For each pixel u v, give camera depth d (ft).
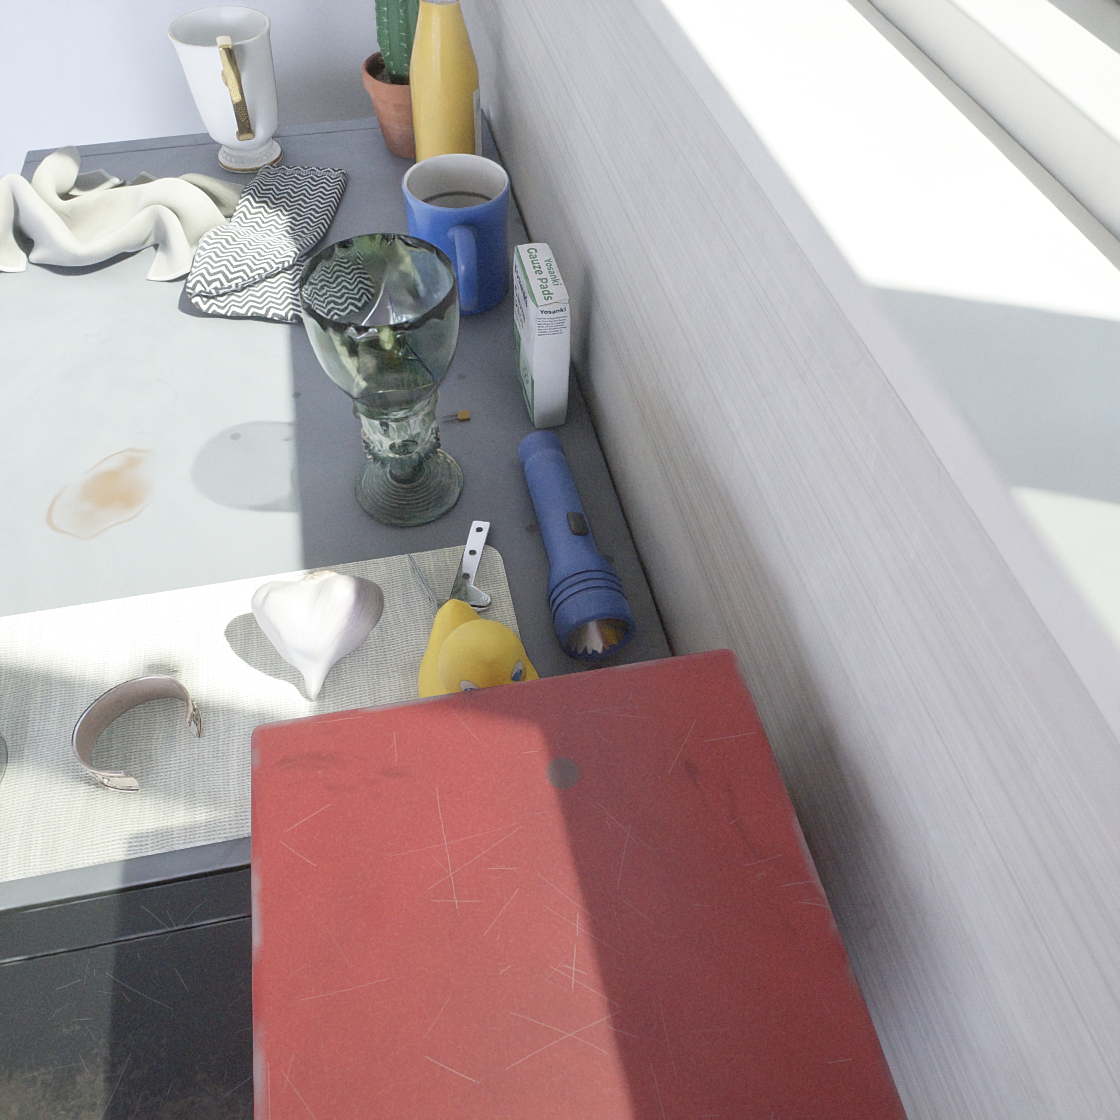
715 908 0.902
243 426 2.085
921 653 0.875
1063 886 0.713
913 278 0.753
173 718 1.611
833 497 1.008
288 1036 0.820
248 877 1.457
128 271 2.439
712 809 0.966
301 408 2.126
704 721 1.030
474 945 0.874
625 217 1.635
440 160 2.246
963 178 0.857
